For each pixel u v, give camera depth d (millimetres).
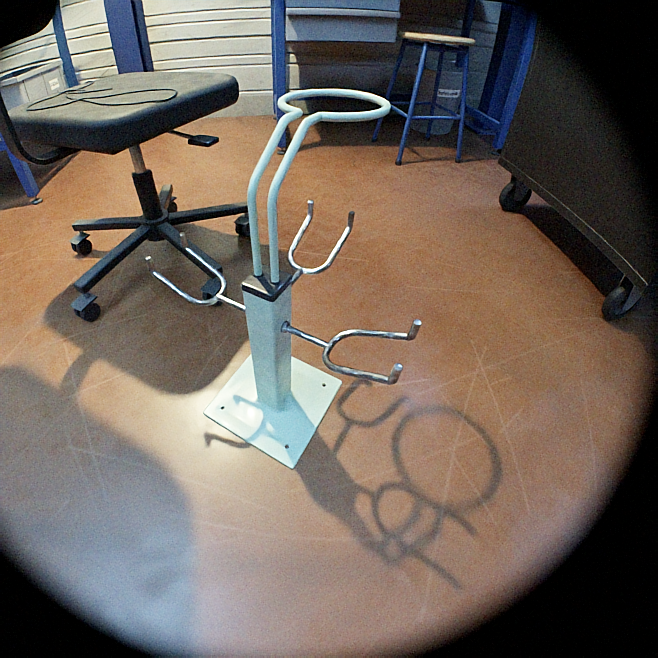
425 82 1655
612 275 913
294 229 1087
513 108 1440
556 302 829
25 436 579
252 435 587
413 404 633
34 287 893
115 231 1094
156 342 749
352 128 1866
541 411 609
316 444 580
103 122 495
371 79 1957
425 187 1310
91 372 689
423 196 1252
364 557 451
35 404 630
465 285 881
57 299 855
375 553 455
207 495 518
